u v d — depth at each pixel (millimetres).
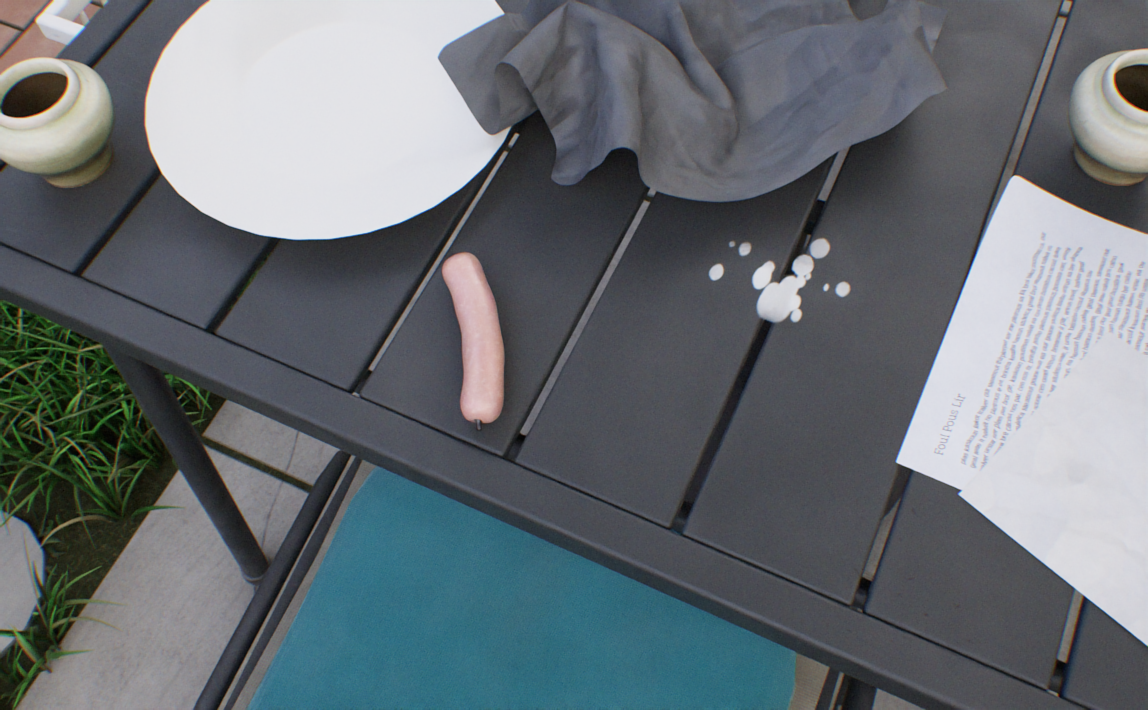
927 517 607
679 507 618
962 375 648
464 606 834
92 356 1515
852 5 798
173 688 1296
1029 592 584
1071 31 777
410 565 850
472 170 710
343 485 940
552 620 825
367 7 803
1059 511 604
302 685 818
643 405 647
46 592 1274
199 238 719
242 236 718
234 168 733
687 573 596
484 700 803
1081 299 670
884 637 575
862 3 798
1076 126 682
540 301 685
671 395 650
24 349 1499
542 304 684
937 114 745
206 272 706
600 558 615
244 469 1430
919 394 644
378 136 747
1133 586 582
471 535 858
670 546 603
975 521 605
